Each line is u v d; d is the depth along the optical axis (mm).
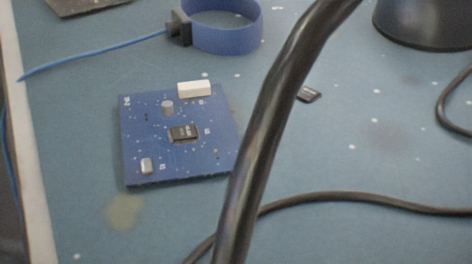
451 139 359
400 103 389
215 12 495
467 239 296
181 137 352
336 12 81
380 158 345
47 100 396
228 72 421
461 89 401
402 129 367
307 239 297
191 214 311
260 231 301
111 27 476
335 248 292
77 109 387
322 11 81
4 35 471
